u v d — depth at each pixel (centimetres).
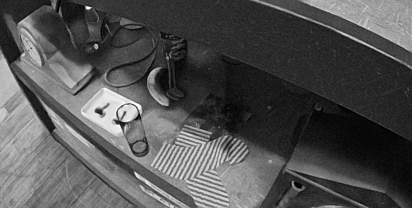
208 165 62.8
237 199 57.7
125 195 107.2
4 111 148.8
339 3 17.3
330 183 32.6
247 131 70.4
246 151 66.1
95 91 79.6
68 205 110.8
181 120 72.7
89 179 121.5
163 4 21.2
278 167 63.1
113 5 24.9
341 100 17.5
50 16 71.3
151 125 71.4
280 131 70.4
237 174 62.0
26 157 126.6
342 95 17.2
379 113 16.1
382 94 15.1
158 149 66.4
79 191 116.6
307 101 77.7
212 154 64.9
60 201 111.6
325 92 18.0
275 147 67.0
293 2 16.5
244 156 65.1
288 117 73.6
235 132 69.9
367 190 29.0
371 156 32.2
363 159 32.5
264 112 74.8
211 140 68.2
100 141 67.3
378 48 13.5
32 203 108.4
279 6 16.0
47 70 78.6
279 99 78.1
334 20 15.3
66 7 116.8
